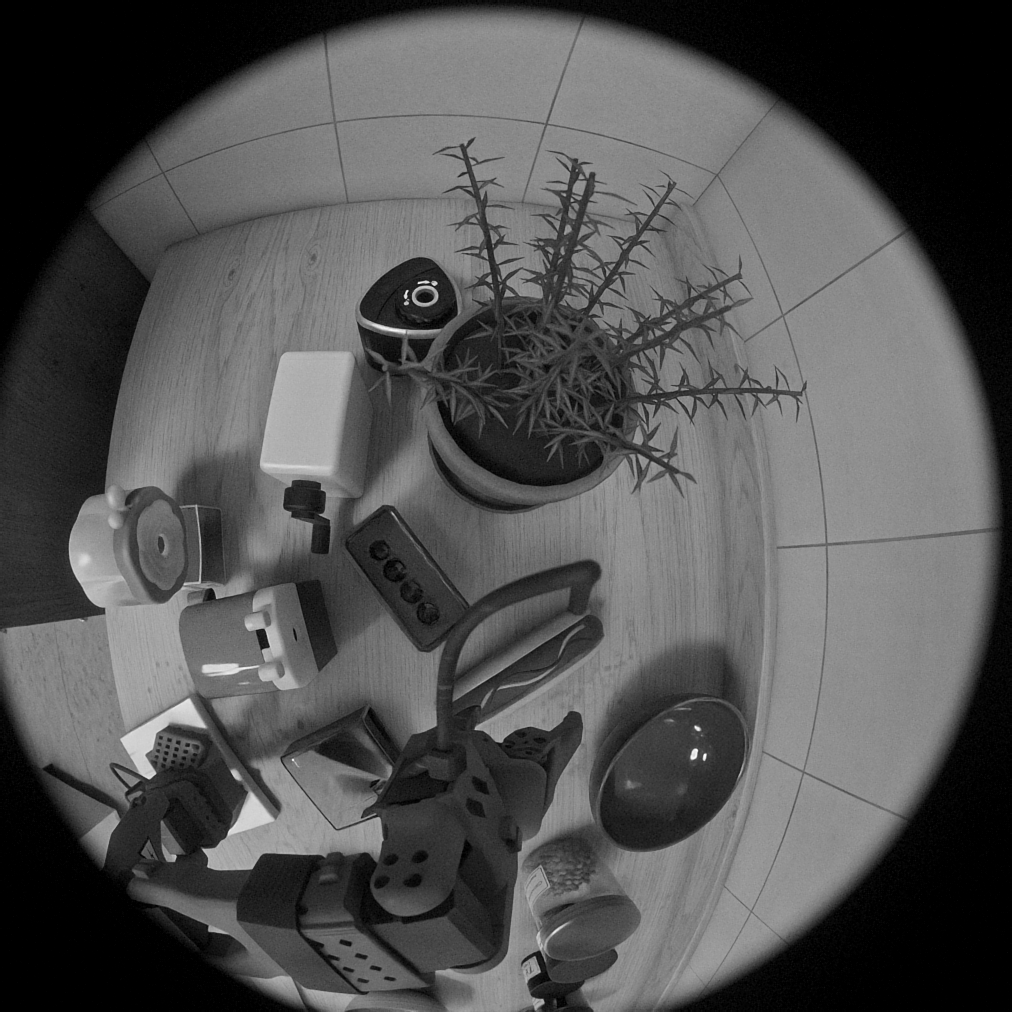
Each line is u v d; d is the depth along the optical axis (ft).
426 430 1.102
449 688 0.374
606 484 1.156
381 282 0.866
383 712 1.026
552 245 0.368
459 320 0.735
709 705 0.992
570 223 0.328
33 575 0.690
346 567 1.046
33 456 0.687
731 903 0.837
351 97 0.651
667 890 1.081
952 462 0.398
